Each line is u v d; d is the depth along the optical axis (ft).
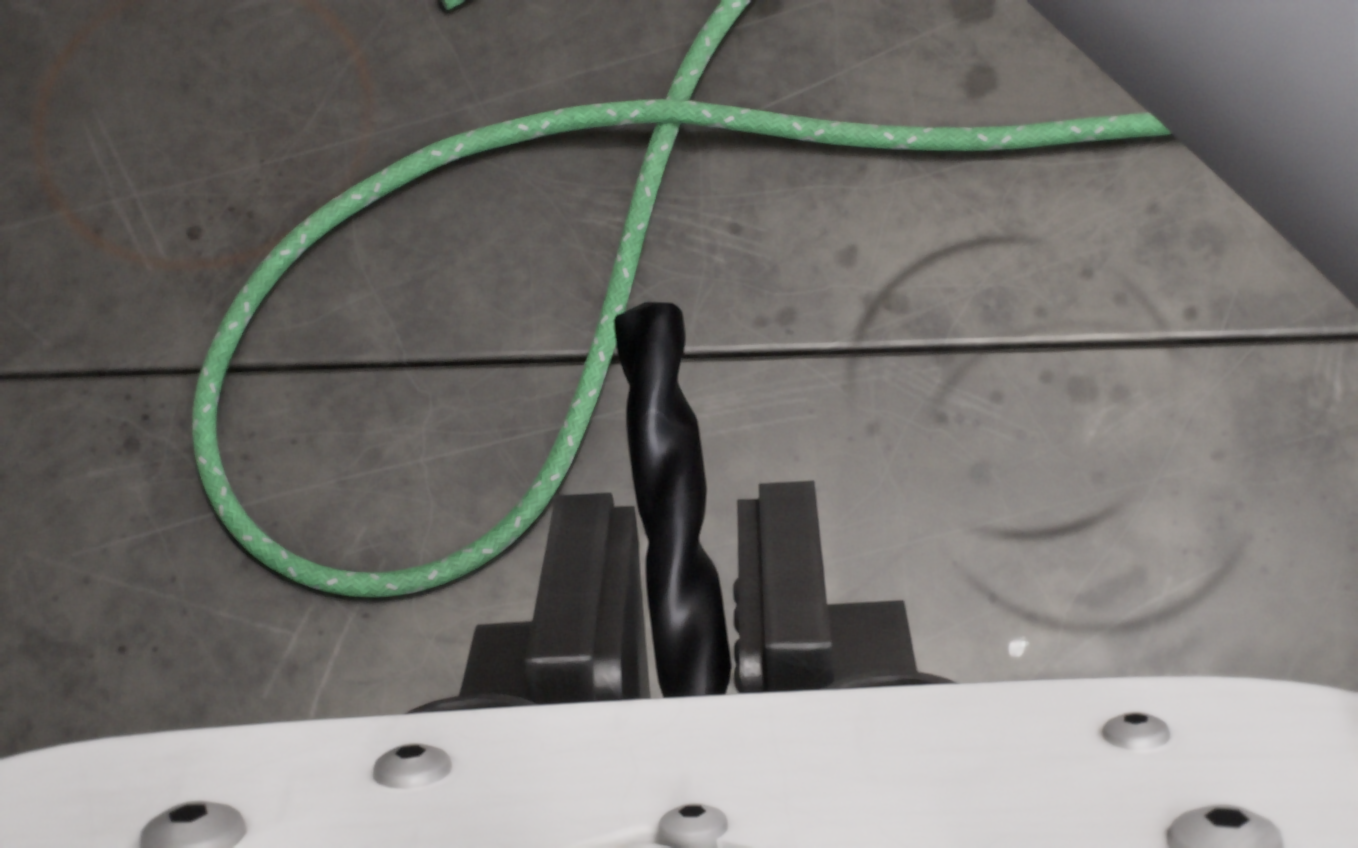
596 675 0.640
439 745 0.495
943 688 0.504
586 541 0.708
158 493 1.690
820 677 0.632
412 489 1.685
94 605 1.659
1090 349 1.709
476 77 1.816
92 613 1.657
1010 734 0.482
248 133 1.804
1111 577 1.640
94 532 1.680
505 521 1.654
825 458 1.683
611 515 0.739
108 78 1.827
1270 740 0.476
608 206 1.768
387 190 1.767
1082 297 1.725
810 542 0.696
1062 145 1.774
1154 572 1.640
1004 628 1.629
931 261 1.740
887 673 0.629
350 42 1.832
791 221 1.758
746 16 1.829
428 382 1.717
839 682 0.626
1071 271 1.733
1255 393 1.690
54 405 1.720
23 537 1.681
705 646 0.727
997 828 0.447
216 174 1.791
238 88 1.820
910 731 0.486
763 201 1.765
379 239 1.764
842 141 1.766
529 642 0.643
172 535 1.677
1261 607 1.628
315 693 1.628
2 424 1.716
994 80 1.798
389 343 1.730
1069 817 0.450
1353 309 1.713
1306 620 1.623
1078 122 1.759
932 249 1.744
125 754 0.504
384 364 1.728
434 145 1.772
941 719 0.490
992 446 1.682
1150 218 1.748
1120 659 1.617
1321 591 1.631
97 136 1.807
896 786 0.464
